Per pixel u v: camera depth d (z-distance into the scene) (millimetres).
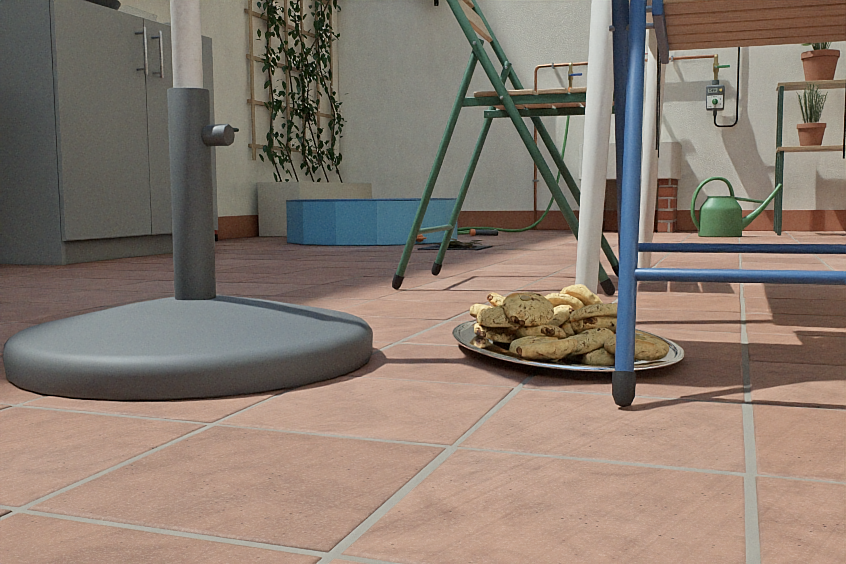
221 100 4517
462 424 840
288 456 742
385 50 5685
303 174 5392
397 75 5674
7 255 2945
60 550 547
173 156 1129
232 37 4599
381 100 5728
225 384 958
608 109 1446
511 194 5494
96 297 1944
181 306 1109
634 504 621
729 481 670
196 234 1136
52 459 740
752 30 1195
